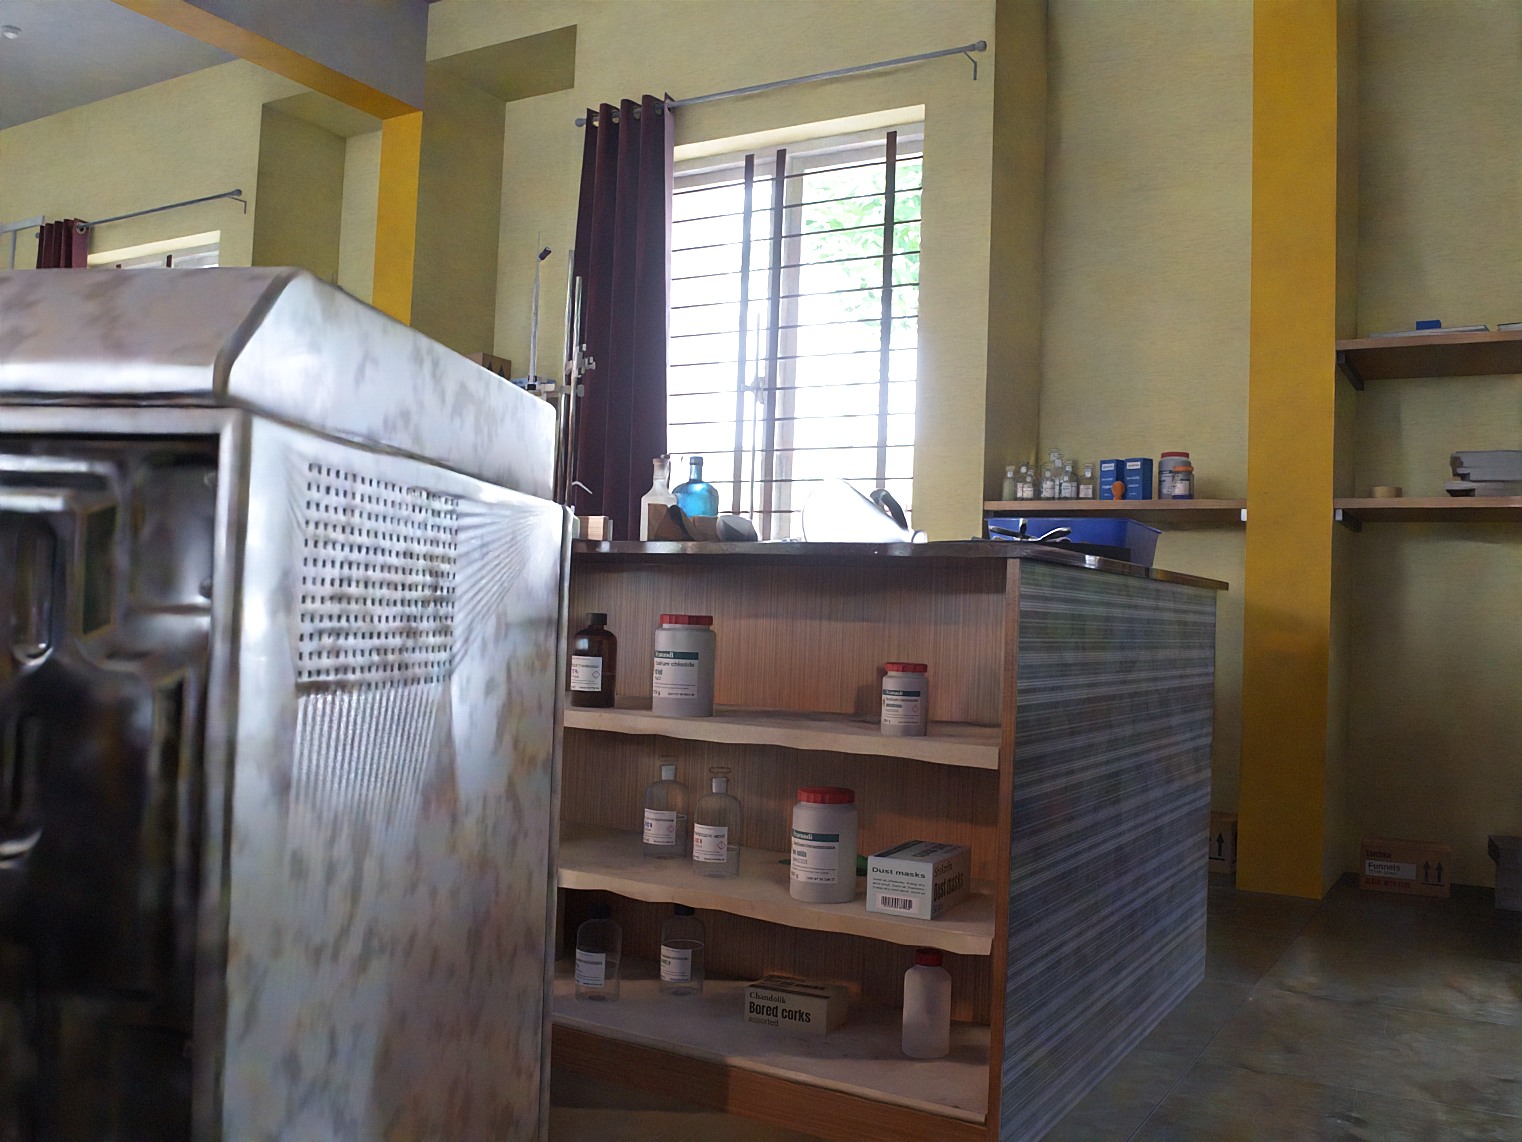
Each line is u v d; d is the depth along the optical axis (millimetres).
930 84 4718
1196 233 4764
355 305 810
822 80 4941
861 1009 2367
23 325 705
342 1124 791
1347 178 4249
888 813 2417
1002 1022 1864
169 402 672
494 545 1035
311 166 6836
